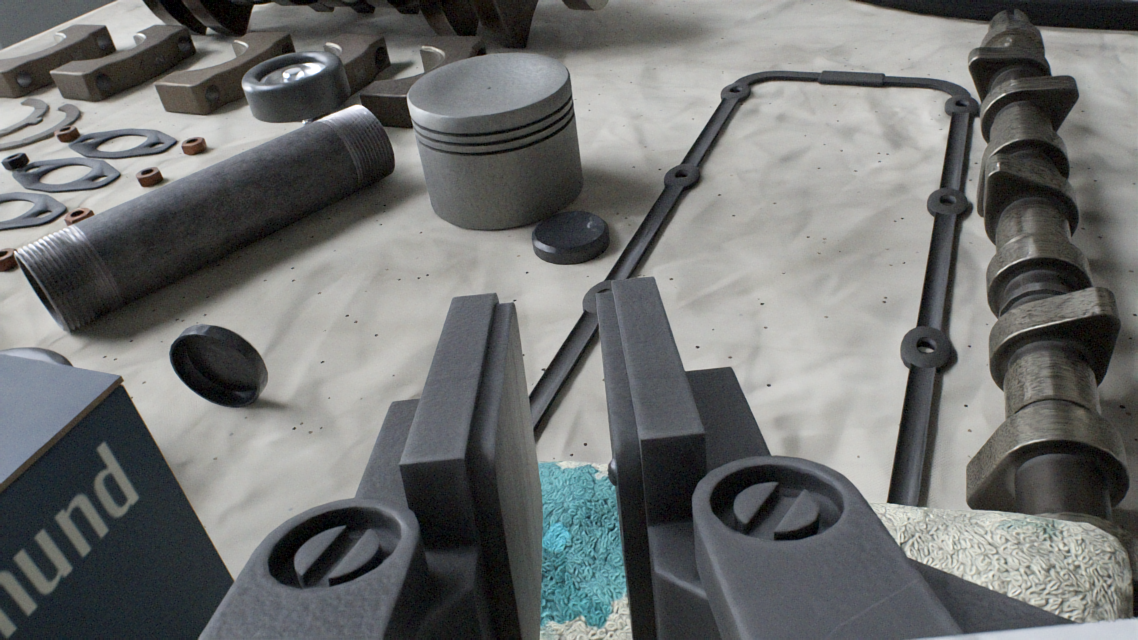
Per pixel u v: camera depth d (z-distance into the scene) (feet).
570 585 0.652
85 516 0.481
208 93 1.946
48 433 0.458
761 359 1.062
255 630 0.176
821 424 0.962
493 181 1.324
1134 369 0.982
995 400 0.965
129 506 0.510
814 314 1.123
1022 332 0.884
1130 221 1.220
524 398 0.332
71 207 1.608
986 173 1.110
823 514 0.204
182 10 2.331
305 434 1.036
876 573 0.173
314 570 0.198
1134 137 1.414
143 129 1.872
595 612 0.639
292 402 1.086
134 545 0.517
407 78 1.769
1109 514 0.724
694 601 0.202
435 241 1.371
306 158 1.402
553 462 0.713
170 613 0.551
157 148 1.778
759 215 1.335
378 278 1.300
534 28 2.170
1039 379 0.837
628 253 1.266
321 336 1.195
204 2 2.219
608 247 1.305
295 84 1.601
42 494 0.454
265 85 1.607
